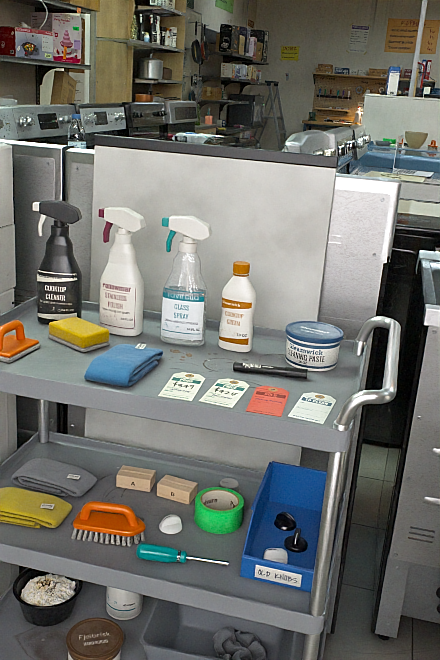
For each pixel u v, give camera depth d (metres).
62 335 1.447
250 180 1.568
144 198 1.633
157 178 1.615
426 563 1.804
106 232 1.492
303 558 1.411
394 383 1.150
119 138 1.610
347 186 1.545
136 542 1.427
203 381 1.324
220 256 1.626
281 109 12.327
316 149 3.048
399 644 1.923
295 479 1.566
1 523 1.460
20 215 1.750
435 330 1.625
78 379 1.294
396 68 6.323
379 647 1.907
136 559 1.381
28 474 1.586
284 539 1.466
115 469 1.691
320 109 12.264
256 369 1.371
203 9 9.238
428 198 3.492
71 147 1.723
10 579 1.888
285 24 12.036
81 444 1.782
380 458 2.896
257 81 11.044
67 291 1.528
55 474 1.596
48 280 1.523
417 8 11.478
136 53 7.096
